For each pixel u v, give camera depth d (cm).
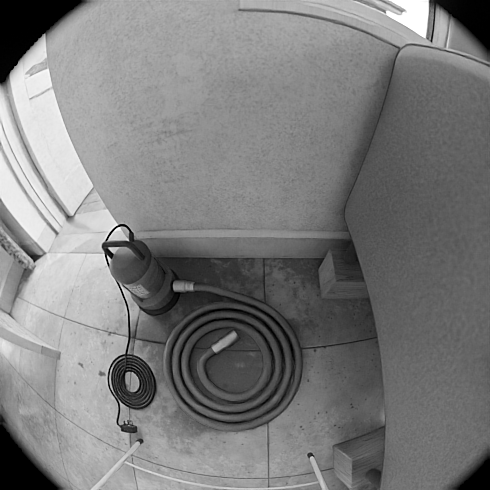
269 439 36.8
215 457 32.2
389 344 23.6
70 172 75.0
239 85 25.5
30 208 50.7
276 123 32.5
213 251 67.7
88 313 53.8
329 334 55.8
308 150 37.6
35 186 49.7
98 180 39.0
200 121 31.3
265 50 19.5
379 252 29.2
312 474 28.1
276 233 60.6
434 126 12.5
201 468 29.0
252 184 46.0
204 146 36.4
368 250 32.8
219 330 56.1
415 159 17.7
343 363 50.1
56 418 22.8
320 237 61.8
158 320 56.3
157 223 56.5
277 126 33.1
